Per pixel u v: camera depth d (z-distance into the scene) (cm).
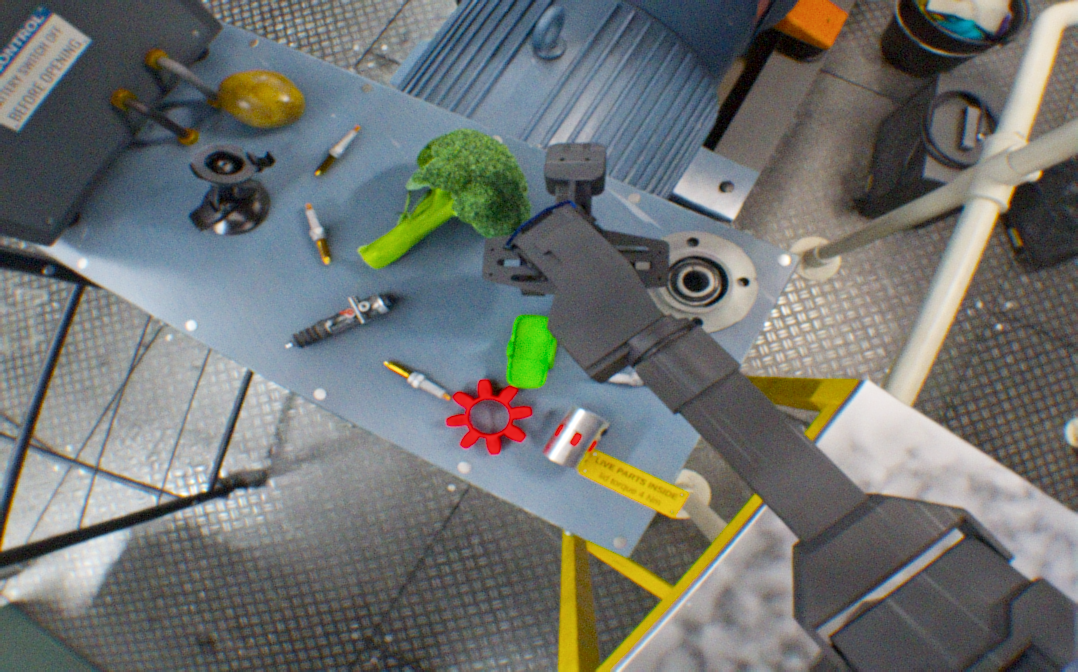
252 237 65.0
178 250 65.1
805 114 156.3
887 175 138.7
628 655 52.5
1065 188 123.8
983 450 134.1
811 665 50.2
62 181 59.6
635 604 130.6
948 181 119.5
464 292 62.4
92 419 146.6
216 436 144.2
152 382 148.1
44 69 50.9
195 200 66.4
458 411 59.6
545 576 133.1
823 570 27.1
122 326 152.0
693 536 133.6
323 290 63.2
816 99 157.2
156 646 132.3
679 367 33.2
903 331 141.8
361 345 61.6
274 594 134.6
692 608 52.6
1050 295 141.7
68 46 51.9
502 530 136.0
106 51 56.0
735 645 51.6
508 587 132.9
